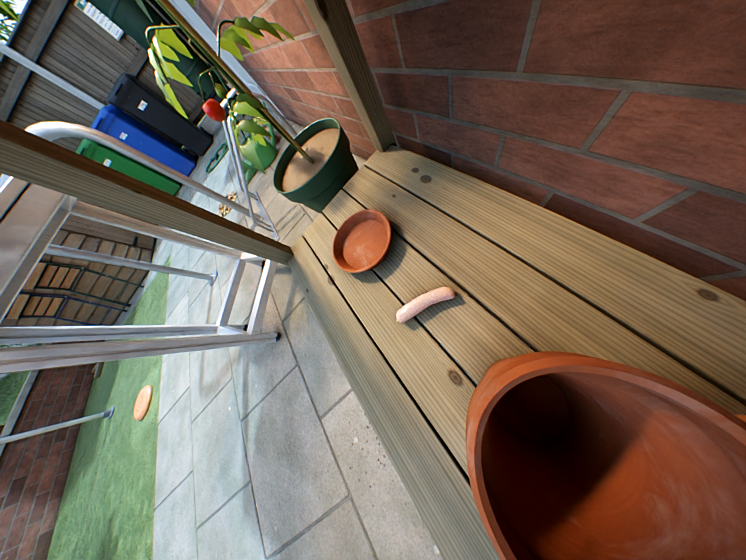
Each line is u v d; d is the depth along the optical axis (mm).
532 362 108
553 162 242
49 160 174
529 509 115
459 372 234
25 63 1786
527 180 296
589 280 202
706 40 106
